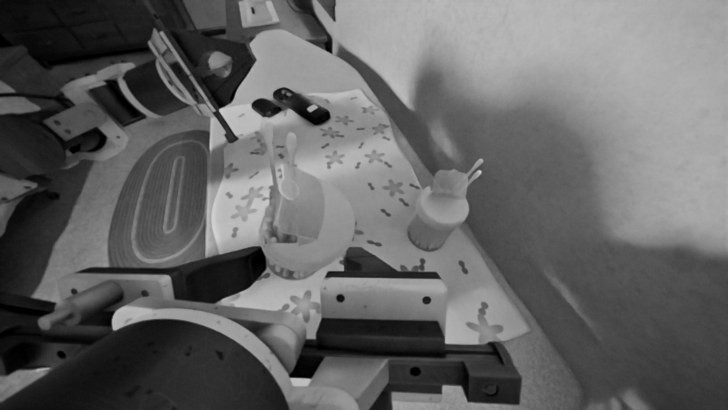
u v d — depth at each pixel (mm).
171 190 1490
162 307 63
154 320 52
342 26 888
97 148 335
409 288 75
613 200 234
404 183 385
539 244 330
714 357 196
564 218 286
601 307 273
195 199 1447
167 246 1262
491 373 63
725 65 154
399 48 541
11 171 254
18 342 77
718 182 170
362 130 467
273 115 497
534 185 312
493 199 391
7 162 250
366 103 522
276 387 52
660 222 205
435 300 75
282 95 516
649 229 213
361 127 473
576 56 230
